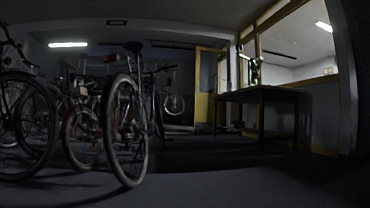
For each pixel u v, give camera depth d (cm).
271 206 70.7
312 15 276.0
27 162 98.4
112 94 75.1
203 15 318.6
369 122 120.0
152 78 184.9
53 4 234.0
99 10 284.1
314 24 307.4
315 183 89.6
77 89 108.1
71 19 295.5
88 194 75.1
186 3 278.6
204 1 270.4
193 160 159.1
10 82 153.0
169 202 77.9
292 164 136.1
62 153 141.1
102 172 109.8
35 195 59.9
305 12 272.3
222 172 125.3
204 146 230.5
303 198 73.5
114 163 67.9
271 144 241.5
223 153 189.6
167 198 82.1
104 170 114.3
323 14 261.7
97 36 477.1
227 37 370.5
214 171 127.8
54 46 513.6
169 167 135.2
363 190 64.6
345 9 118.4
